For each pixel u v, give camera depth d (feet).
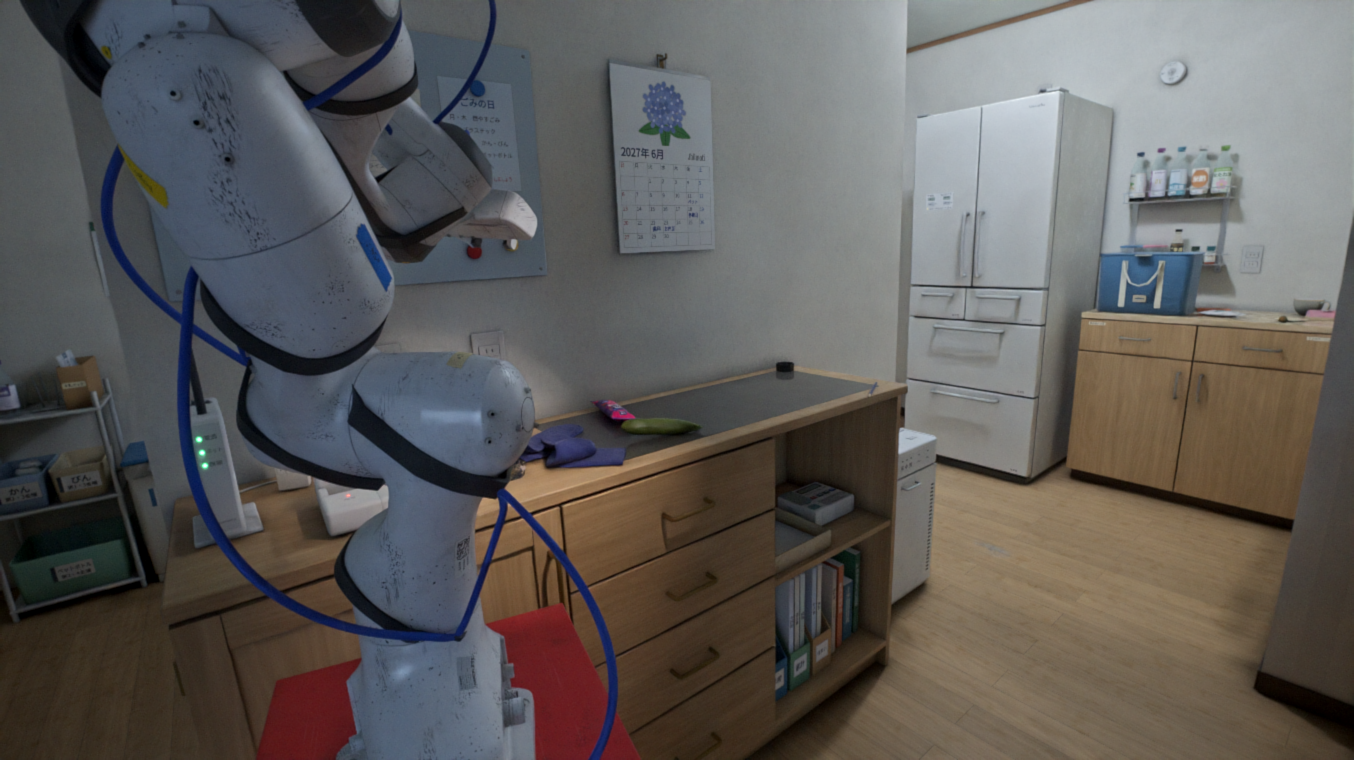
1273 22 8.644
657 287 5.337
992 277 10.177
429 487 1.575
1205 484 8.983
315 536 2.878
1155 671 5.825
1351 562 4.851
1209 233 9.684
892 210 7.358
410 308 4.081
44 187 7.820
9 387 7.140
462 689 1.708
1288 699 5.291
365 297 1.354
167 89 0.991
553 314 4.751
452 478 1.574
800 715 5.481
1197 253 8.907
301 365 1.349
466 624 1.752
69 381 7.429
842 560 6.137
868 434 5.815
